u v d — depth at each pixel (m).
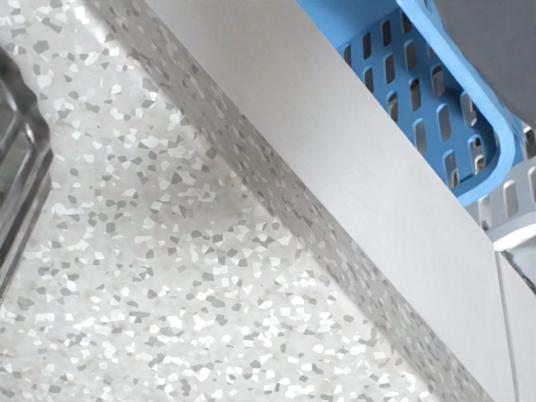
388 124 0.519
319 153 0.435
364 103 0.507
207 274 0.319
